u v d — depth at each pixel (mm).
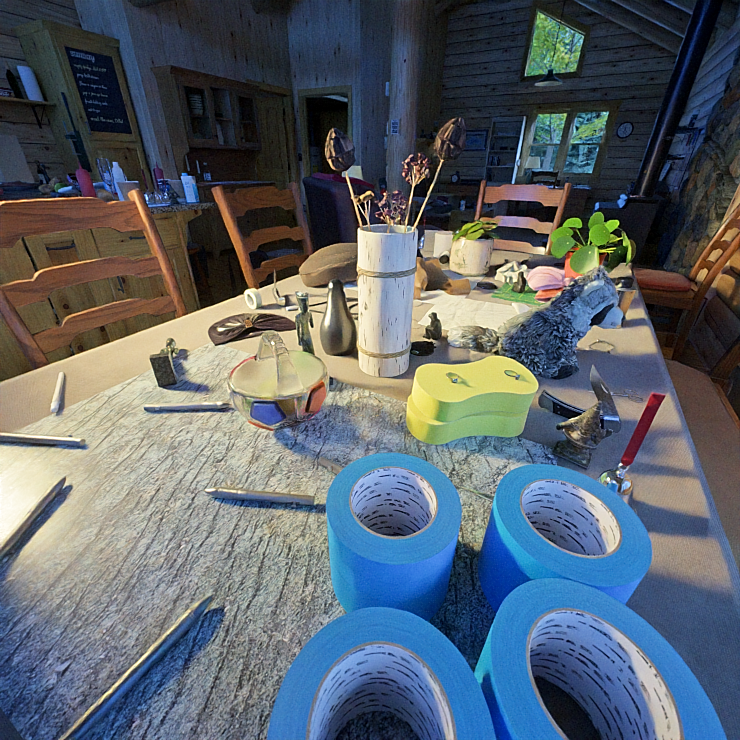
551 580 265
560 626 257
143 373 716
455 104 7695
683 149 4672
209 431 564
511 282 1256
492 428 555
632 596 356
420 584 294
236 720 274
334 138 536
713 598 351
